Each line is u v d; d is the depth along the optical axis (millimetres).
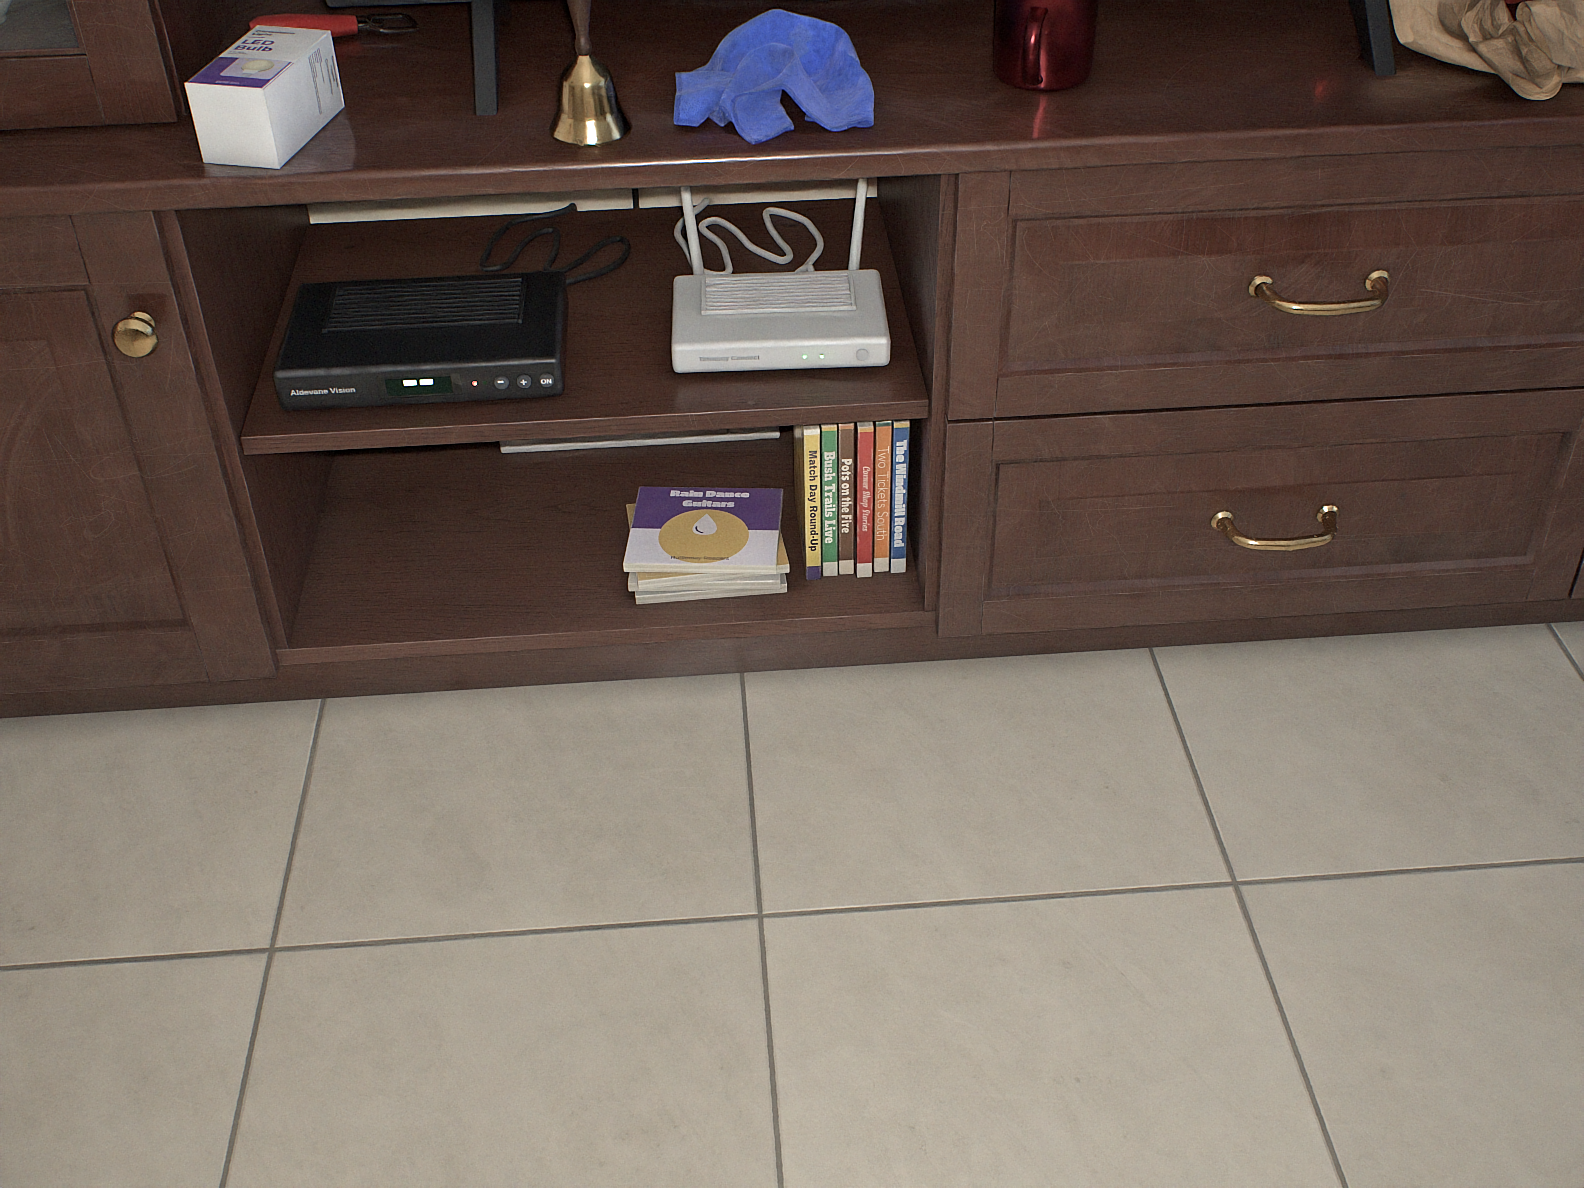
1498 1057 1325
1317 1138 1272
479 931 1436
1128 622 1618
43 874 1492
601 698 1660
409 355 1471
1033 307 1409
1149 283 1399
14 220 1290
